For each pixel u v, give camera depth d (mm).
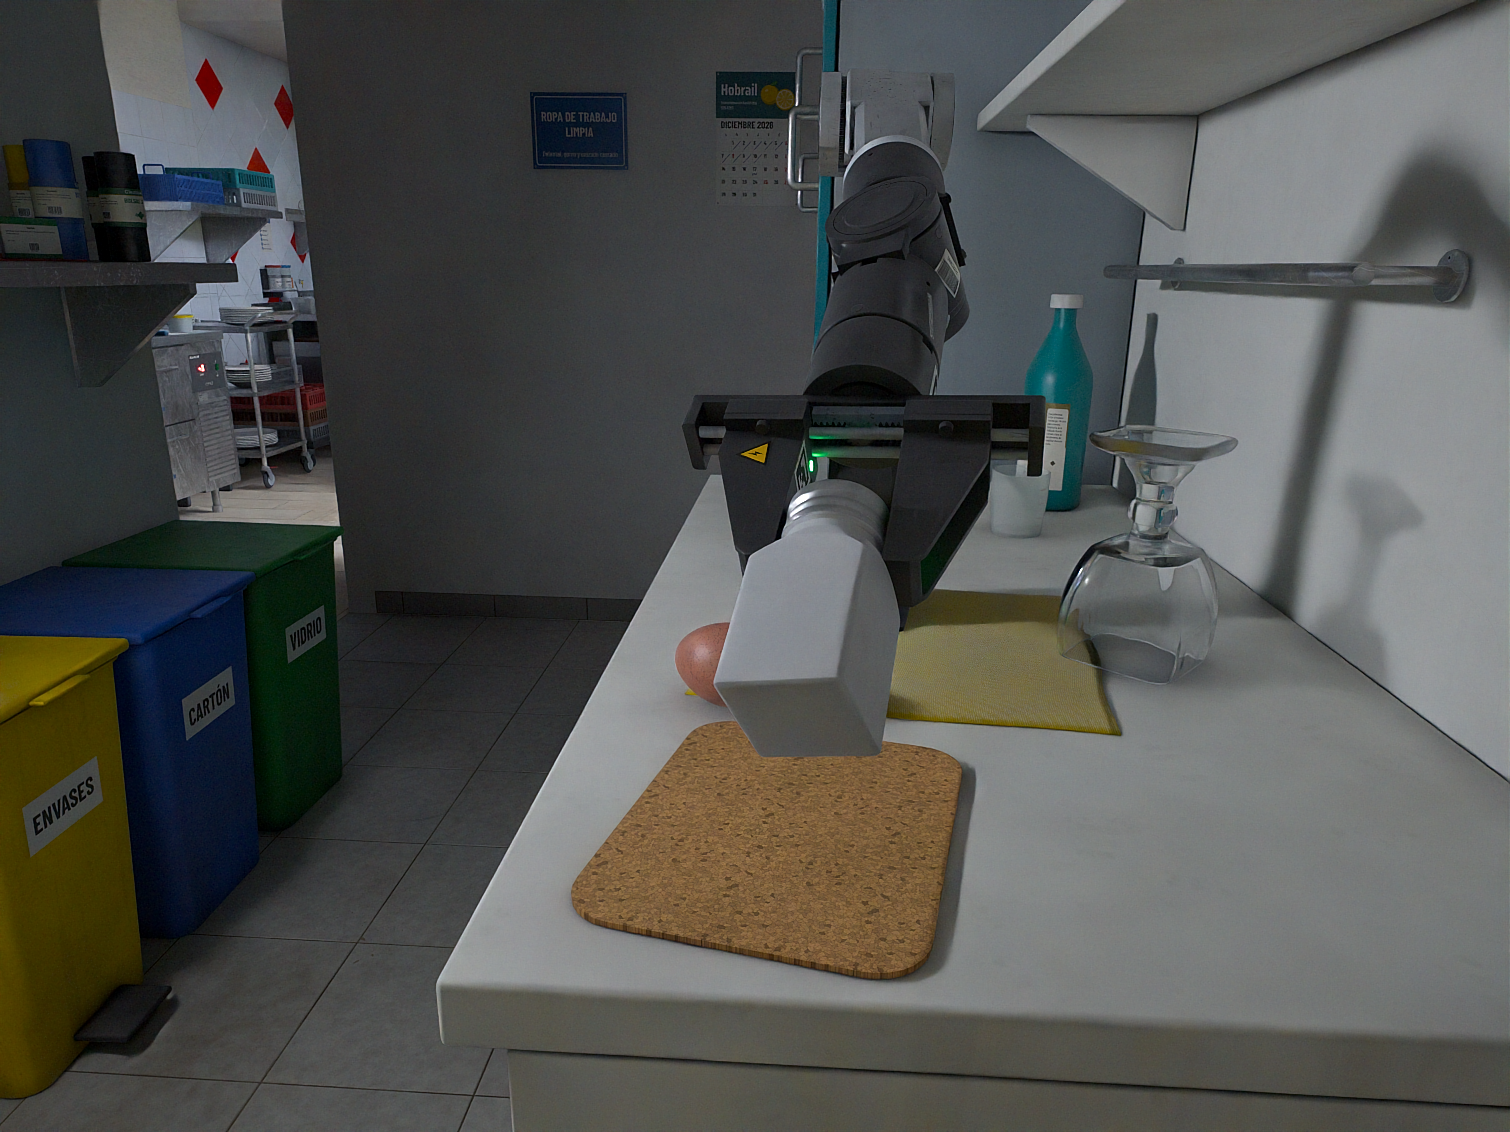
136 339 2072
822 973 441
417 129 3096
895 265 458
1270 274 791
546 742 2634
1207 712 711
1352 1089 420
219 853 1928
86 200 2109
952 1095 433
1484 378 662
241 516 4896
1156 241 1321
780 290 3173
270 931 1876
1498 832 563
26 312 1959
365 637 3348
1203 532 1130
